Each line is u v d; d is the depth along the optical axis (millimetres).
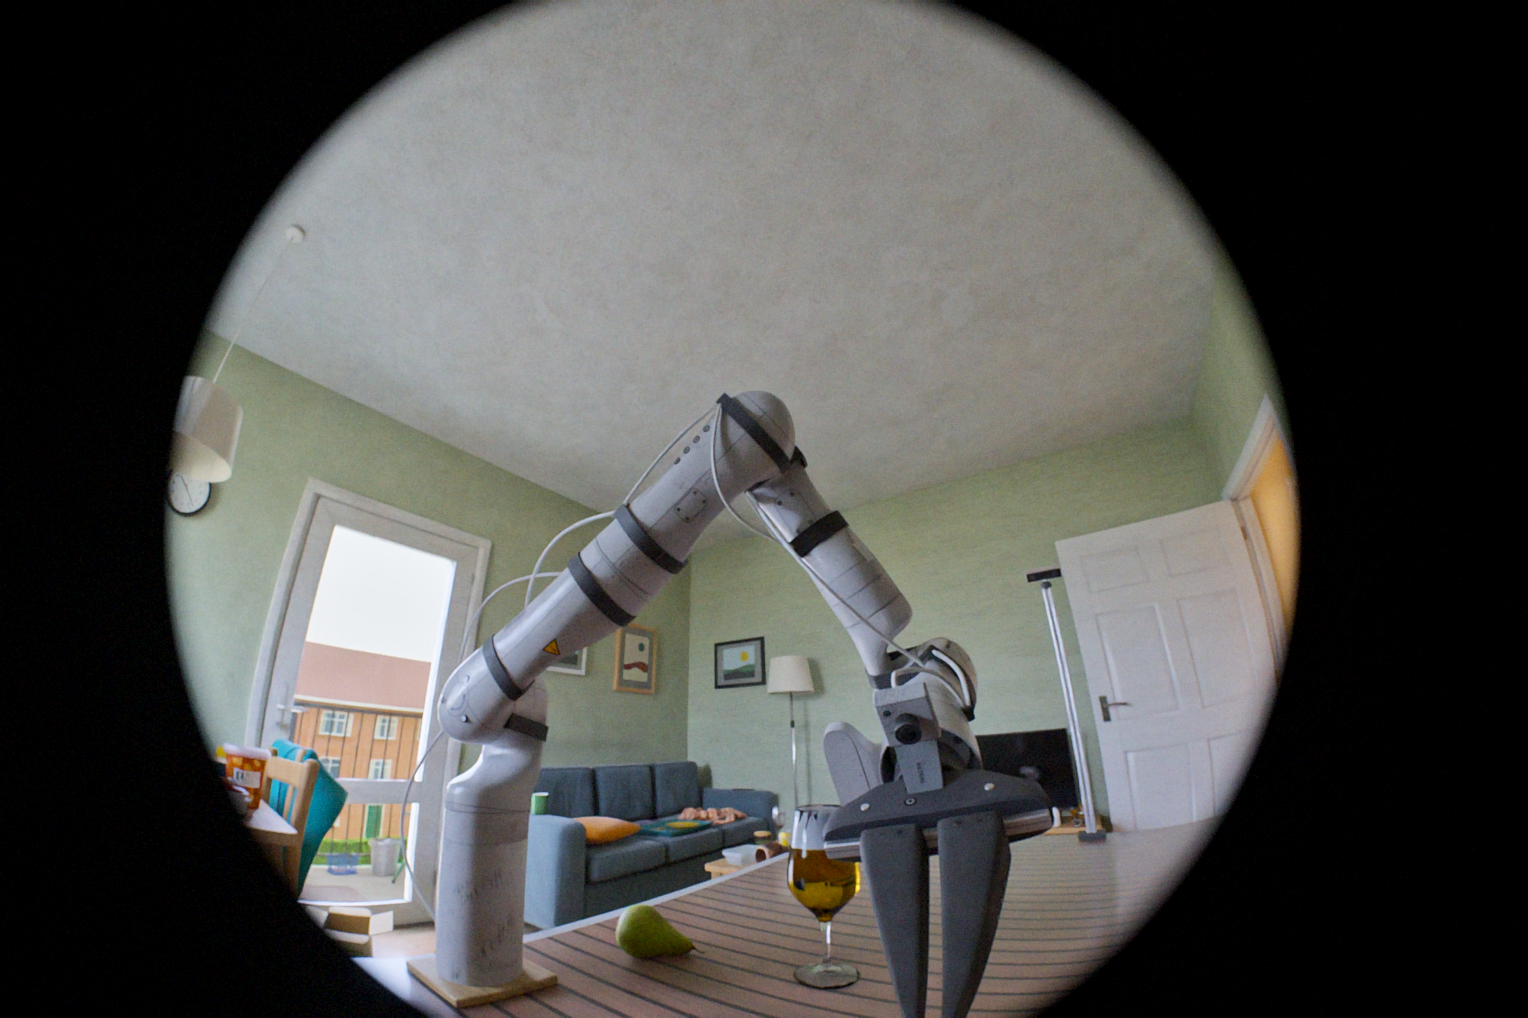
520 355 2295
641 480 511
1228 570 2268
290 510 2155
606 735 3447
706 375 2463
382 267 1777
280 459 2153
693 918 676
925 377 2490
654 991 451
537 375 2430
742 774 3738
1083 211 1595
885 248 1802
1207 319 1994
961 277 1914
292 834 767
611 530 513
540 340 2212
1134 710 2379
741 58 1213
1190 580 2380
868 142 1435
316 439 2318
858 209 1655
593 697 3436
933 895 727
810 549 522
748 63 1225
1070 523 2967
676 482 500
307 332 2038
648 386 2532
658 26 1124
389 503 2583
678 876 2554
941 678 389
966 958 183
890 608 486
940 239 1756
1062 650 1115
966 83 1240
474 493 3042
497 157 1438
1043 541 3033
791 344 2275
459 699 502
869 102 1320
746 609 4197
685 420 2807
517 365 2357
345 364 2261
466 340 2184
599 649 3584
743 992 450
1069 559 2807
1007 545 3157
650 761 3725
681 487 498
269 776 1146
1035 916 579
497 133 1366
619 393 2578
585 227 1702
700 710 4147
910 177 1537
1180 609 2381
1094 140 1336
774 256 1840
